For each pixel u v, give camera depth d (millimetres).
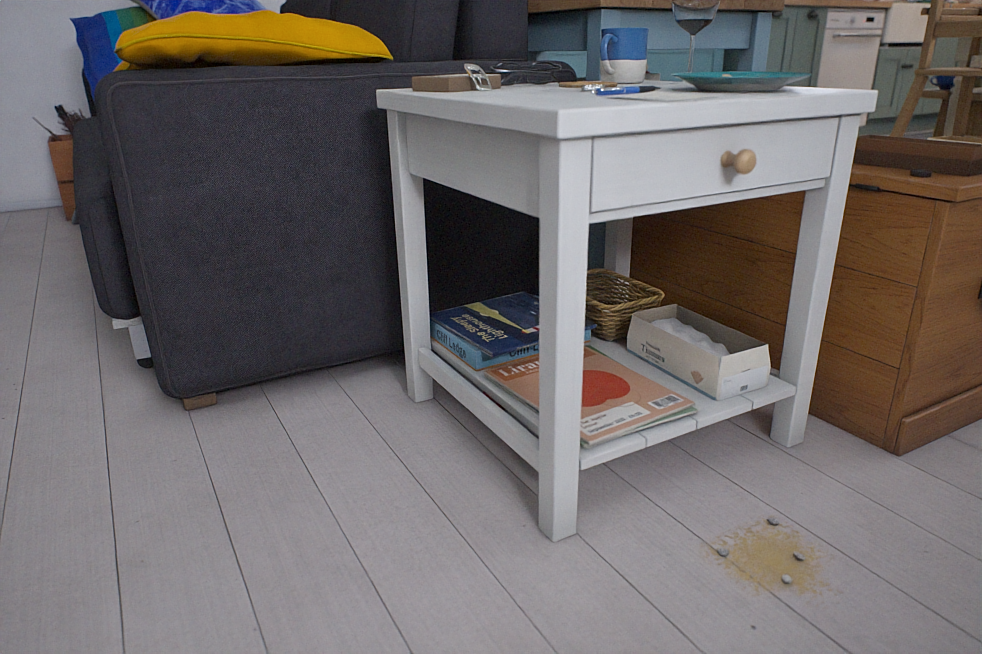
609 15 1581
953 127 2682
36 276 2177
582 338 874
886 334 1136
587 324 1282
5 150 3026
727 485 1093
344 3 1776
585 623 834
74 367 1538
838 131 995
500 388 1150
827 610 848
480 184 980
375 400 1374
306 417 1313
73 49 3032
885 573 906
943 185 1011
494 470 1140
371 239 1369
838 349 1220
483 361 1210
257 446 1219
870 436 1198
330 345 1400
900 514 1020
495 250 1524
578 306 853
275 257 1289
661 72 4092
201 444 1227
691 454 1177
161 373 1270
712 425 1266
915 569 912
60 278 2154
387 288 1420
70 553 963
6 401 1390
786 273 1284
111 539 990
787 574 906
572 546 963
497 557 944
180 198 1176
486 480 1114
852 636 811
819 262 1067
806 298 1097
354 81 1268
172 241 1194
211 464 1167
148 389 1432
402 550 960
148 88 1110
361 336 1426
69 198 2876
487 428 1267
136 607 867
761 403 1110
